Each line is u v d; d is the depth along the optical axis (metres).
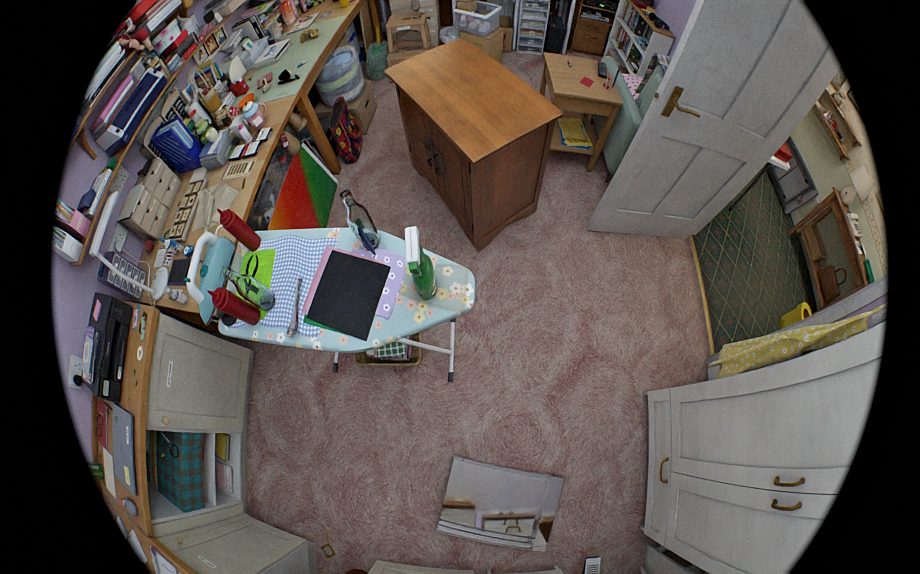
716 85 0.764
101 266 0.660
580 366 1.539
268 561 0.777
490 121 1.154
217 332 1.607
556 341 1.591
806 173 1.579
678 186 1.329
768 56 0.536
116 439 0.515
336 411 1.465
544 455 1.382
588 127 1.917
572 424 1.433
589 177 1.975
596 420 1.433
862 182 0.785
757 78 0.641
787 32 0.405
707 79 0.758
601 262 1.749
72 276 0.491
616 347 1.567
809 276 1.681
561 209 1.880
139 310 0.745
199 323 1.445
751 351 0.871
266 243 0.829
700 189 1.333
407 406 1.482
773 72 0.587
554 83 1.450
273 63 1.478
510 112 1.174
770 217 1.903
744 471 0.605
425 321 0.742
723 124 0.902
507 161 1.287
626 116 1.464
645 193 1.445
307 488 1.300
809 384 0.425
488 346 1.589
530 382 1.519
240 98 1.361
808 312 1.302
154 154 0.942
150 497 0.620
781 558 0.284
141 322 0.727
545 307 1.658
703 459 0.853
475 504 1.299
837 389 0.313
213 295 0.567
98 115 0.491
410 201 1.913
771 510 0.419
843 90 0.773
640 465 1.324
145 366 0.675
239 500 1.128
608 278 1.712
